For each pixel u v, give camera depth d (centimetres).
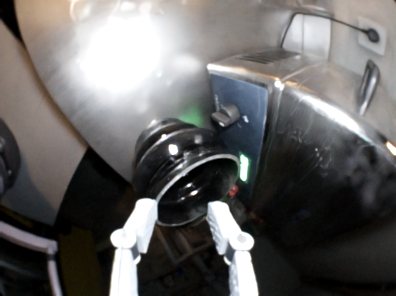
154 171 12.4
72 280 51.3
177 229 121.2
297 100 8.7
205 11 12.2
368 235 22.9
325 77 8.8
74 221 110.1
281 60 13.0
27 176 16.3
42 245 10.2
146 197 12.9
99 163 101.5
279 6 13.3
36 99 12.9
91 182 104.9
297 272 126.4
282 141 12.8
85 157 90.4
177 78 16.8
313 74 9.4
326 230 10.9
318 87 7.7
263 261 160.8
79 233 111.5
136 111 16.3
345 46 15.7
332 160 8.0
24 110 11.4
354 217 6.5
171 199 20.8
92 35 7.8
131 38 10.6
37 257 66.9
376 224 19.1
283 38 20.9
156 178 11.8
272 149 14.9
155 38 12.0
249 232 158.0
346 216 7.6
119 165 19.0
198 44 15.1
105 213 135.5
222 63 14.6
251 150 18.8
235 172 17.7
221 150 13.6
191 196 22.4
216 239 6.6
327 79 8.5
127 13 8.3
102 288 73.6
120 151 17.9
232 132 20.7
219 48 16.9
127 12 8.2
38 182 19.5
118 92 13.5
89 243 113.5
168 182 10.8
